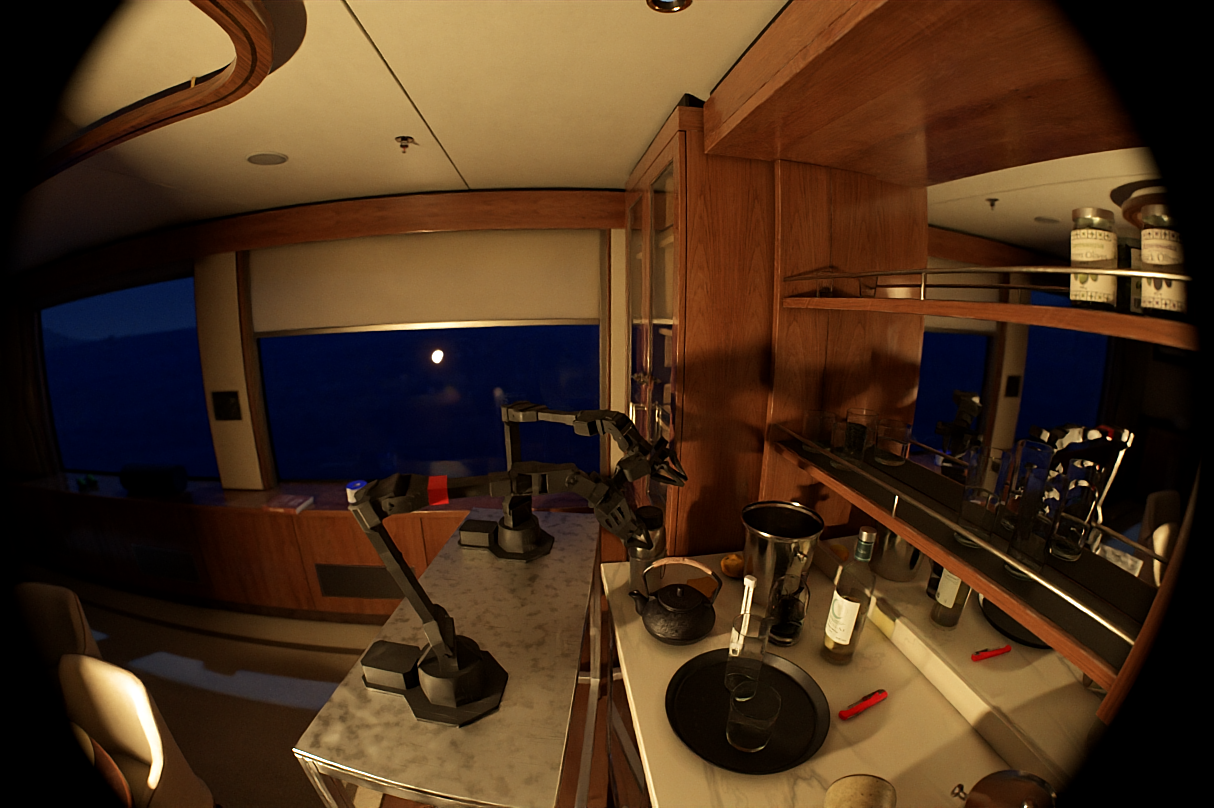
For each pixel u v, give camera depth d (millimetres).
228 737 1260
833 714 653
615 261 2047
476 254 2041
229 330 1911
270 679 1635
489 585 1142
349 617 2109
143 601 1919
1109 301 332
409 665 773
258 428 2067
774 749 598
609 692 1241
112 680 644
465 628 967
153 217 1492
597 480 776
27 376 1736
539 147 1403
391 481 695
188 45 507
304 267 1959
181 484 1992
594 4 636
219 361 1935
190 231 1701
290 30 580
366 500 639
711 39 734
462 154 1429
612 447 2234
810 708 671
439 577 1167
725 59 807
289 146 1132
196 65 580
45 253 1390
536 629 974
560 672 842
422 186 1795
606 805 1234
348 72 784
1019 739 431
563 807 1226
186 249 1717
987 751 478
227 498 1968
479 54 792
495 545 1332
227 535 1919
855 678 727
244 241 1755
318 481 2257
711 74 881
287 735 1361
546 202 1878
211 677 1545
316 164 1339
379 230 1827
